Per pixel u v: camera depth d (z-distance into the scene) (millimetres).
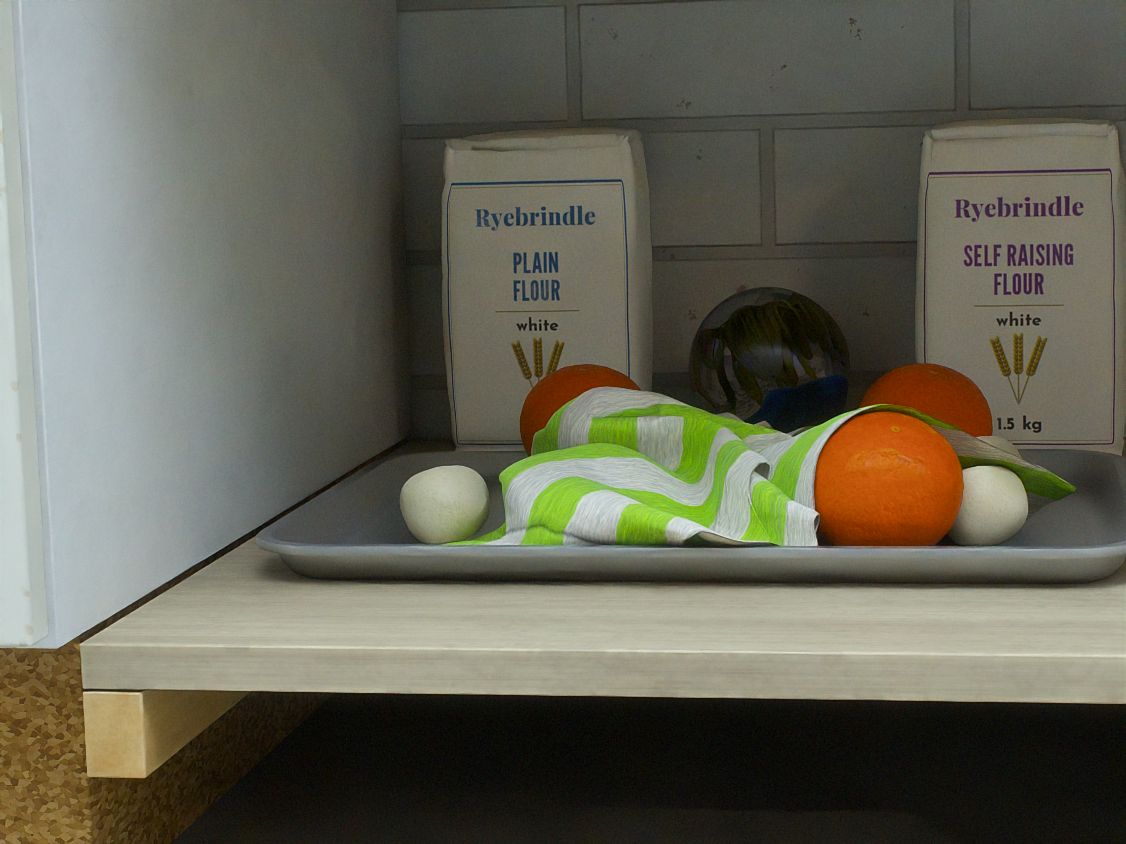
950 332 1304
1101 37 1392
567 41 1445
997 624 933
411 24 1459
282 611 995
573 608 984
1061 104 1401
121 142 998
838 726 1246
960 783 1140
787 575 1015
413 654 924
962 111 1411
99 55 975
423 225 1475
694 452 1128
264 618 982
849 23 1415
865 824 1082
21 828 995
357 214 1359
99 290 973
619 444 1137
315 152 1278
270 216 1199
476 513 1104
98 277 972
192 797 1111
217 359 1118
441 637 939
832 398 1336
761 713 1276
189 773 1107
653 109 1441
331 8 1309
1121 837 1053
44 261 918
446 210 1350
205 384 1101
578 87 1447
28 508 907
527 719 1278
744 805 1115
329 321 1302
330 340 1304
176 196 1064
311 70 1271
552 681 916
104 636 958
